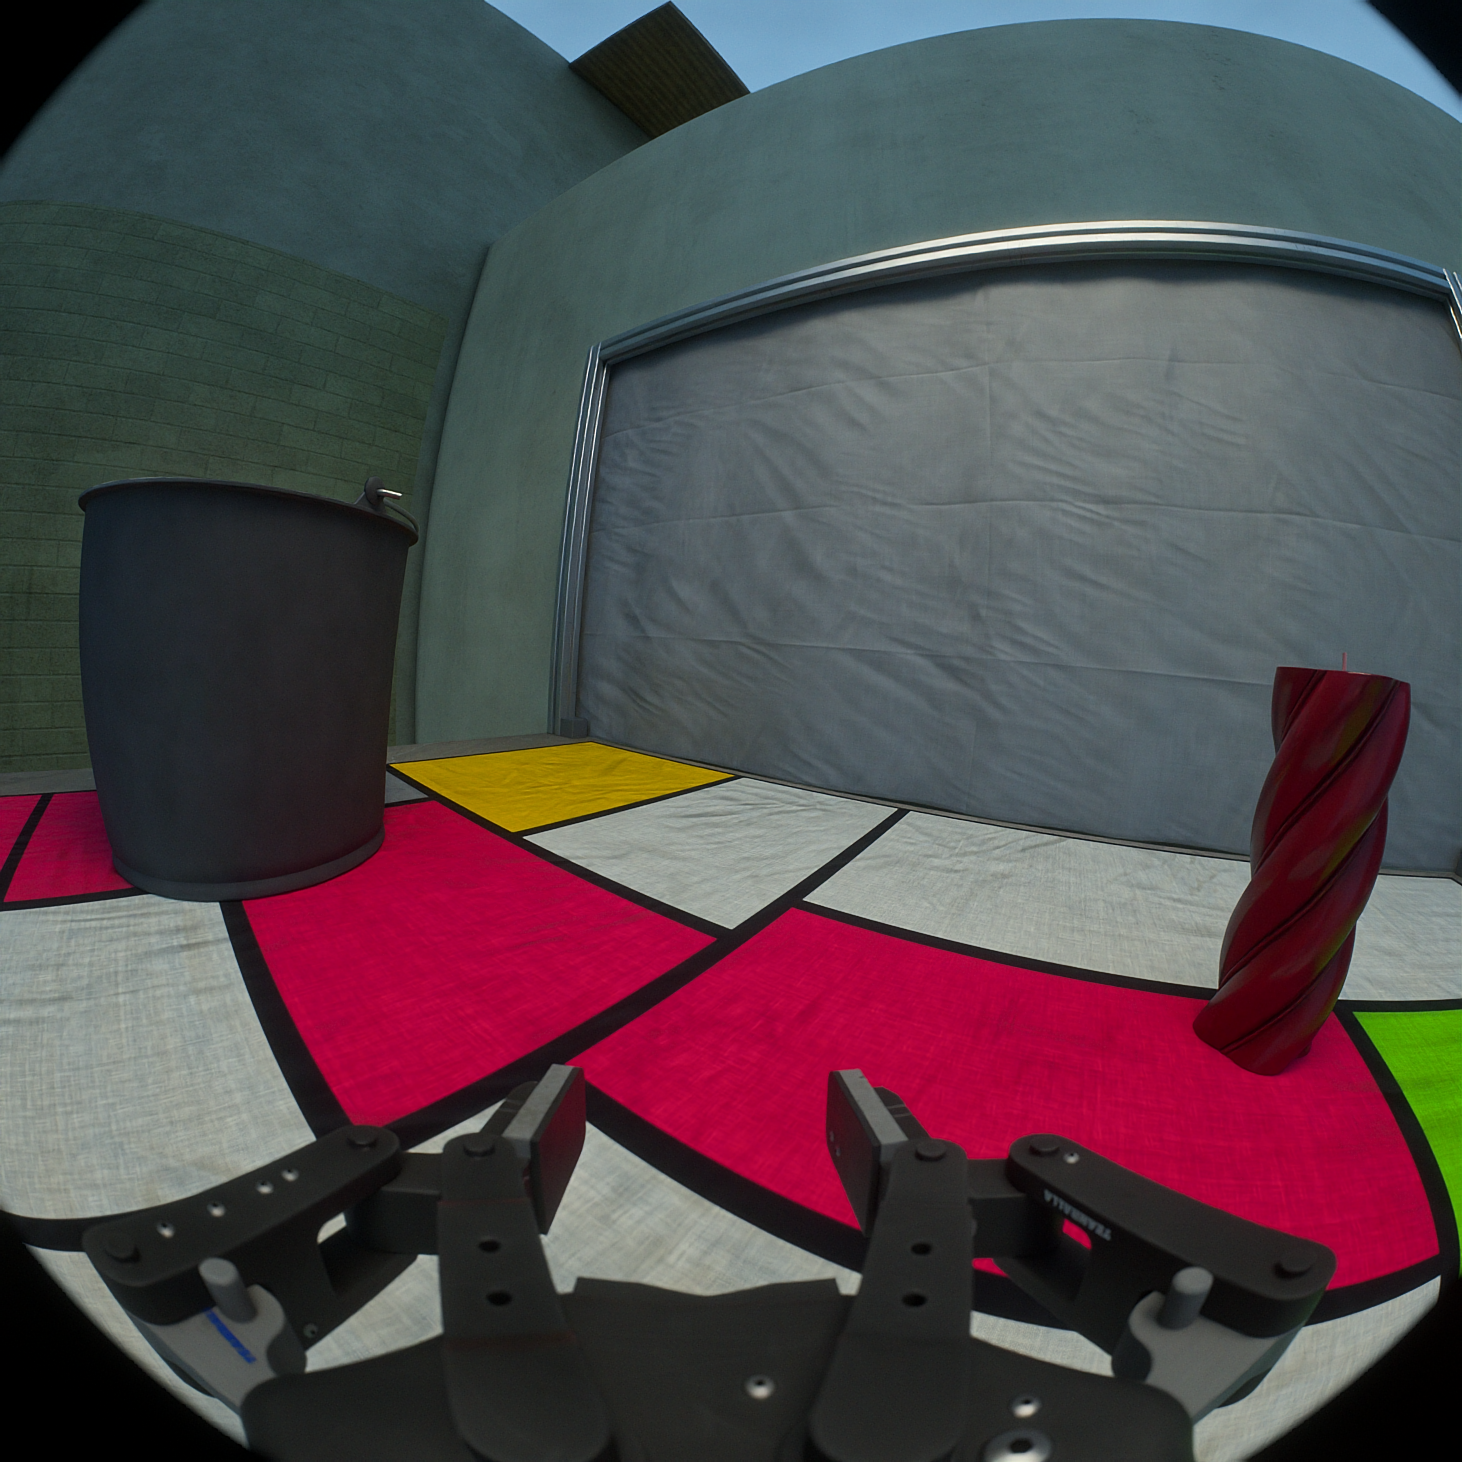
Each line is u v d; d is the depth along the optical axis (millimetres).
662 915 342
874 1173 69
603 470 993
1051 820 593
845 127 868
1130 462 529
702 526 864
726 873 425
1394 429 328
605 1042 209
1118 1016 225
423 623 1746
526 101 1517
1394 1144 67
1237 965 186
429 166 1311
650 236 1176
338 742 306
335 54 722
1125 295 503
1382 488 352
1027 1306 79
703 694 871
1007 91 663
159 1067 100
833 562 739
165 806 206
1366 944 226
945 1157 63
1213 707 495
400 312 1451
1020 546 604
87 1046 81
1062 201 661
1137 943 301
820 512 747
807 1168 147
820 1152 155
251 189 804
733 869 434
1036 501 592
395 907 290
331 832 303
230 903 233
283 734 263
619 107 1952
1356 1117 96
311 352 1224
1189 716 511
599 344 938
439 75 1127
